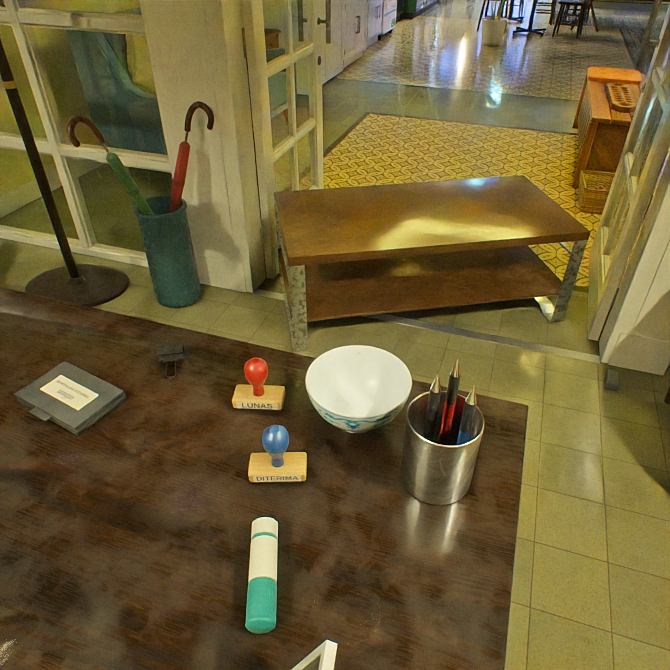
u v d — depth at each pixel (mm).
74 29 2165
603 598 1450
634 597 1453
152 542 521
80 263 2795
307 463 598
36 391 663
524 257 2565
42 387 668
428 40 7854
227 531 531
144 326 792
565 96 5493
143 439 622
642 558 1542
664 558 1542
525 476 1764
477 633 458
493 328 2395
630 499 1698
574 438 1895
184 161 2197
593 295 2431
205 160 2250
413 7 9277
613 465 1803
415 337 2338
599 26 9008
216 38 1949
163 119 2254
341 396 662
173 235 2272
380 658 442
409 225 2190
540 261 2537
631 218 1988
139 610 470
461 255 2573
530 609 1425
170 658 440
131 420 645
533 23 9190
